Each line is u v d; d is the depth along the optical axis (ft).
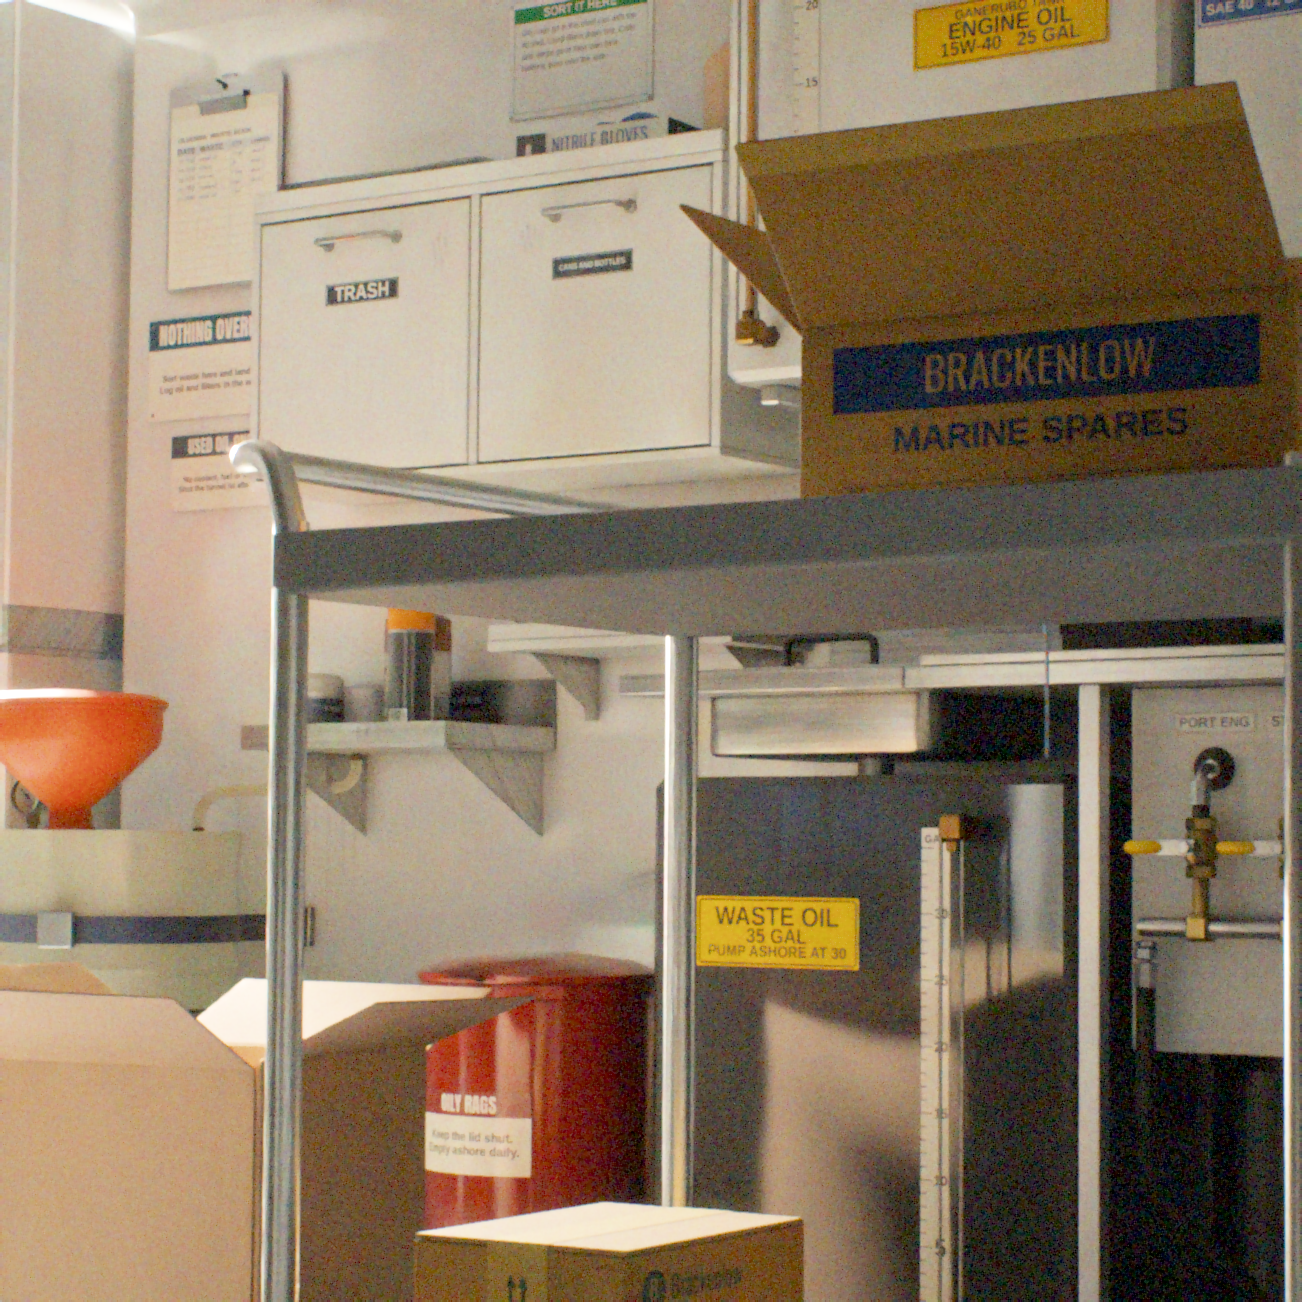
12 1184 10.436
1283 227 11.775
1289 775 5.745
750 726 12.509
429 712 14.458
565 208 13.779
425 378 14.322
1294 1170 5.698
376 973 15.272
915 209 6.455
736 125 13.169
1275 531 5.774
